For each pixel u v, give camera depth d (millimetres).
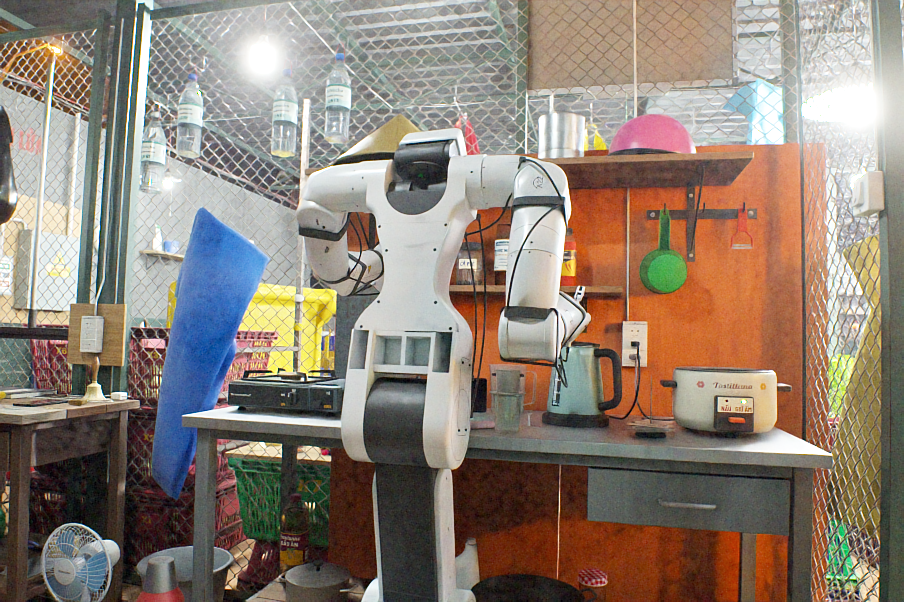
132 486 2533
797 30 1815
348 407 1061
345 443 1064
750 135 2055
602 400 1629
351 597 1855
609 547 1908
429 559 1095
